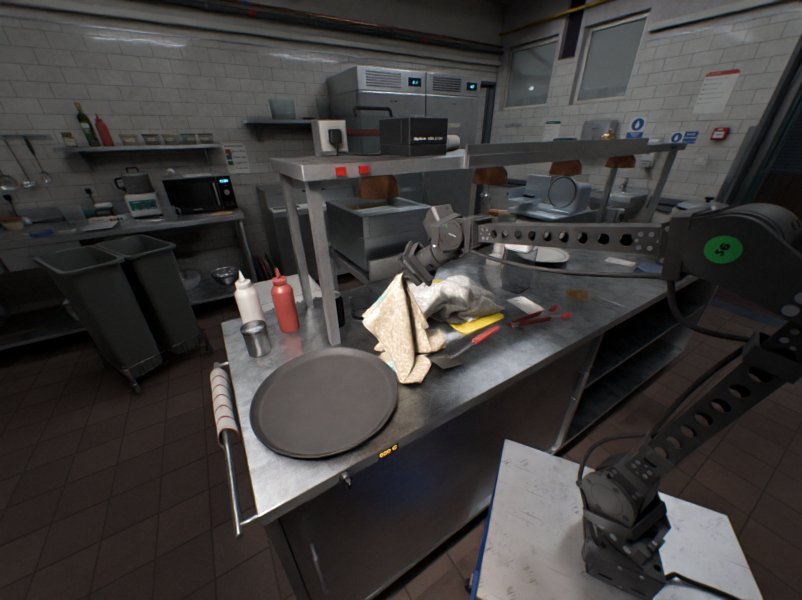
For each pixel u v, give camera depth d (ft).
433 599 3.611
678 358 7.371
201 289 9.593
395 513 2.801
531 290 4.160
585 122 10.801
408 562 3.429
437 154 3.078
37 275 8.505
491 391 2.596
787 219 0.910
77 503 4.619
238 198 10.307
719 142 8.489
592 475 1.561
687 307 6.178
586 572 1.655
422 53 11.414
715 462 5.052
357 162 2.425
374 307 2.759
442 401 2.452
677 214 1.040
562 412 4.338
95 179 8.350
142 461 5.207
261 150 10.102
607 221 7.127
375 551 2.896
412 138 2.865
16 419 6.030
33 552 4.078
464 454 3.070
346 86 9.260
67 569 3.911
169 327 6.810
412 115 9.852
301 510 2.075
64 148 7.260
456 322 3.412
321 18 9.548
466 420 2.803
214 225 10.254
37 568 3.925
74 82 7.493
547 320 3.423
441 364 2.708
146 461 5.206
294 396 2.498
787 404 6.095
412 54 11.253
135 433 5.705
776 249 0.846
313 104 10.359
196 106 8.839
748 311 9.232
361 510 2.475
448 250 2.117
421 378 2.611
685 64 8.649
